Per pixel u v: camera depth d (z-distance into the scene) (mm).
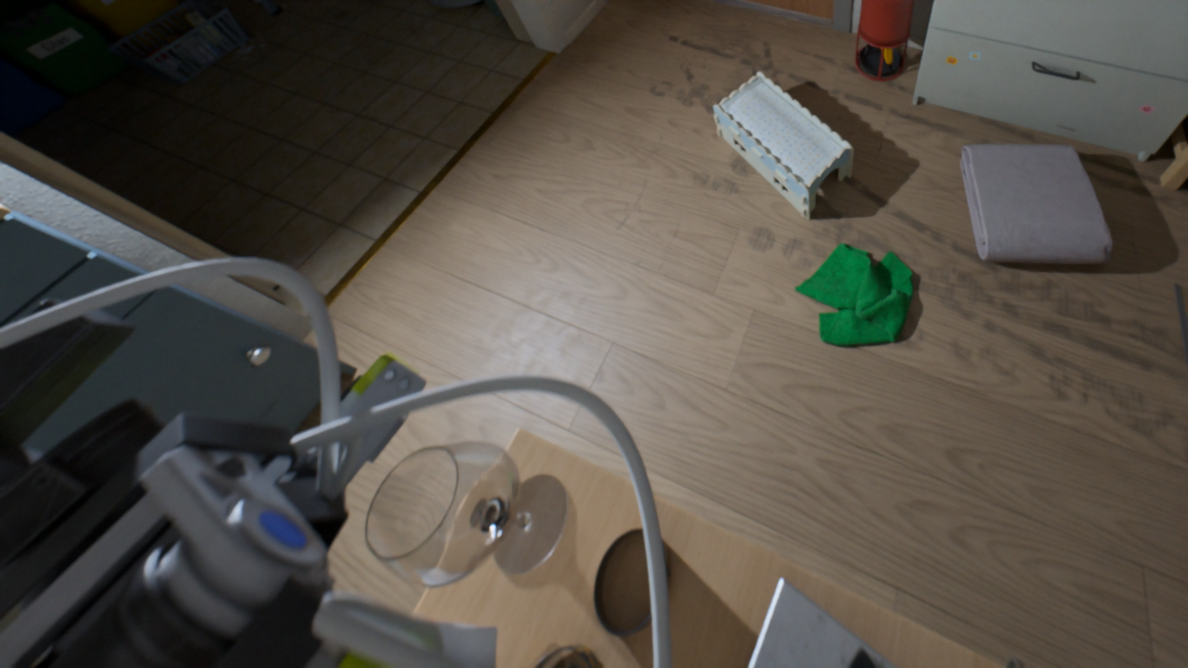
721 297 1460
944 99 1839
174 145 1855
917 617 1026
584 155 1801
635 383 1315
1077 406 1267
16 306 774
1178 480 1167
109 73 2068
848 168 1691
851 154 1626
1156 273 1490
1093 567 1071
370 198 1695
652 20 2295
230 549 175
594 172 1752
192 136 1882
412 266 1535
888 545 1099
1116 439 1221
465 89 2024
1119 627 1012
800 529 1118
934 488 1163
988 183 1556
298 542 194
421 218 1642
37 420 237
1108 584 1054
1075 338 1373
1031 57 1588
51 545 190
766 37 2208
